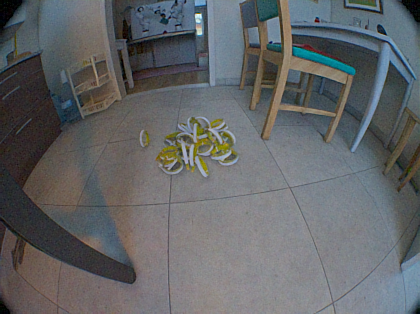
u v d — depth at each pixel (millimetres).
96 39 886
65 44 753
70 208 472
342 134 836
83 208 480
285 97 1280
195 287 320
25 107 473
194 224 458
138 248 393
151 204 512
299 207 481
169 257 380
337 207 456
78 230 407
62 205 479
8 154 349
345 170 591
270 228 435
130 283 287
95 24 759
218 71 1397
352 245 336
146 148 745
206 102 1147
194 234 434
